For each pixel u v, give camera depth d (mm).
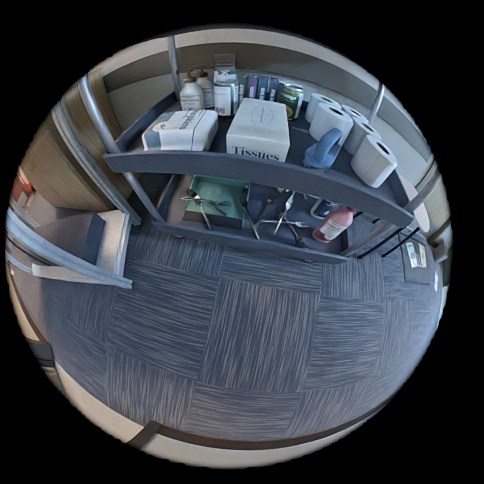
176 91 428
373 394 423
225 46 267
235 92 304
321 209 586
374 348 574
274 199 678
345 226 470
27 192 1050
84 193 625
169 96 424
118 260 633
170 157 278
